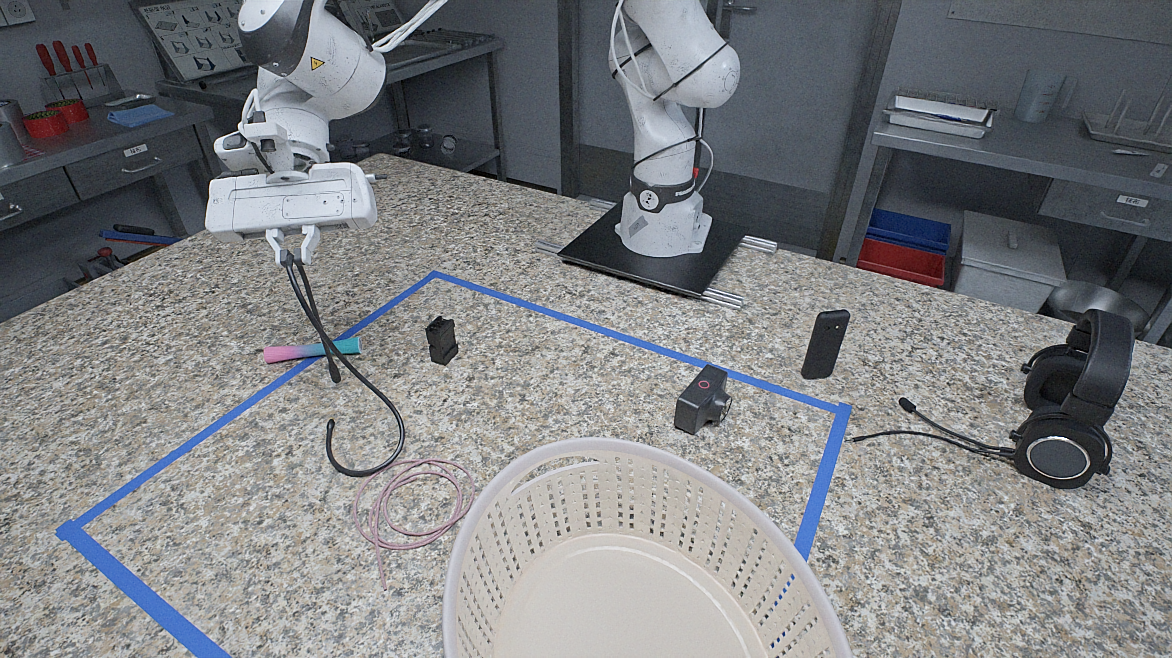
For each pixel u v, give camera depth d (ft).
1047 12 6.270
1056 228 7.321
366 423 2.681
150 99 6.664
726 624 1.943
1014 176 7.262
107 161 5.905
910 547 2.182
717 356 3.086
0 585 2.006
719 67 2.957
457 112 11.015
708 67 2.951
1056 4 6.197
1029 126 6.234
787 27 7.827
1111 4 5.971
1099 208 5.420
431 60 8.334
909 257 7.283
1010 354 3.111
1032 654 1.856
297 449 2.550
